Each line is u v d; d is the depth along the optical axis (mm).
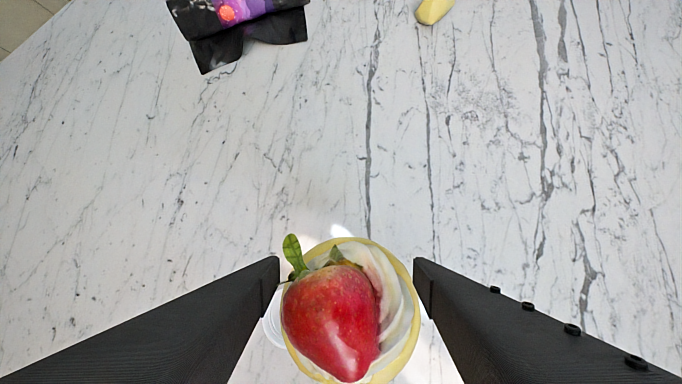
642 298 279
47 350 315
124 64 398
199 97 375
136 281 324
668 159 308
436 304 97
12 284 336
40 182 365
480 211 311
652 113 321
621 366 54
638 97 326
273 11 377
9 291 334
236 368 294
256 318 98
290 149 347
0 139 386
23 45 422
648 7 352
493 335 65
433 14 346
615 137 318
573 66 342
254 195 337
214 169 349
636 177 306
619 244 292
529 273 292
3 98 402
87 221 347
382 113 348
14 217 356
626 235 293
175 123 369
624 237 293
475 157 326
